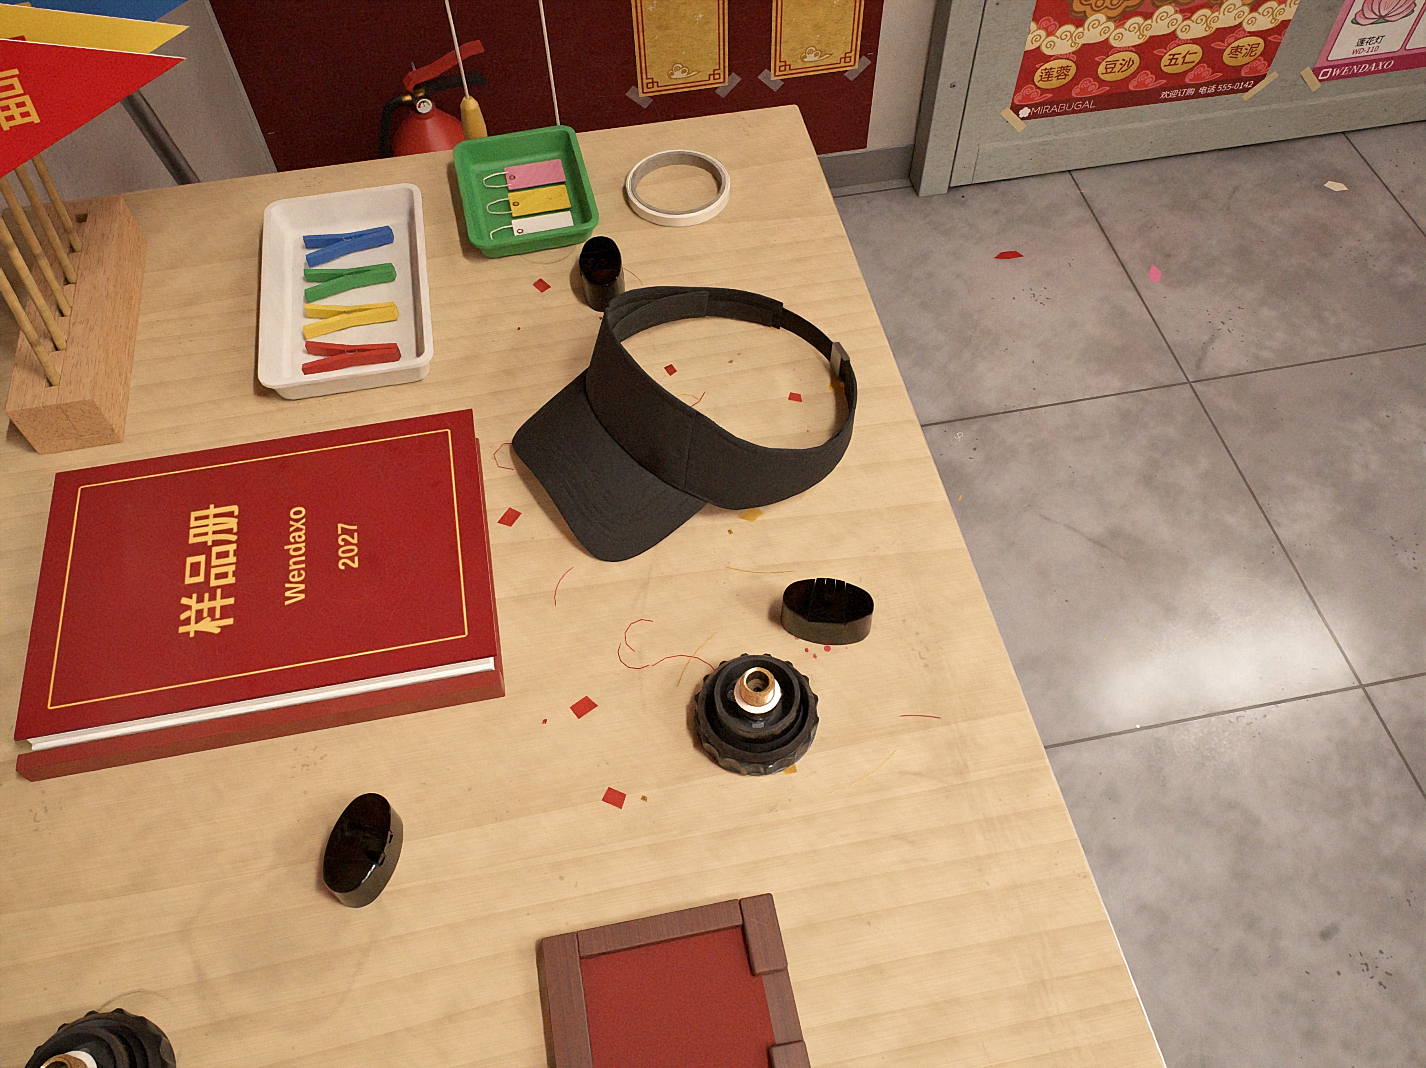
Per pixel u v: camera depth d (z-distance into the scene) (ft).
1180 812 5.132
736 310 2.936
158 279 3.078
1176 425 6.376
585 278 2.937
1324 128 7.658
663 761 2.292
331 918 2.125
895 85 6.971
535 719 2.346
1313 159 7.637
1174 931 4.841
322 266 3.090
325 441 2.655
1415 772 5.226
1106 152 7.456
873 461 2.709
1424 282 6.982
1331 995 4.692
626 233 3.161
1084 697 5.452
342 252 3.094
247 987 2.058
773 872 2.165
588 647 2.438
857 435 2.754
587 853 2.189
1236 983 4.722
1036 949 2.081
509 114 6.610
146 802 2.255
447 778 2.276
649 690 2.380
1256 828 5.087
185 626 2.382
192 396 2.844
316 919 2.124
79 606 2.412
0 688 2.398
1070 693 5.465
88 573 2.458
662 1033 1.981
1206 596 5.757
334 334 2.949
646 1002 2.010
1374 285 6.972
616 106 6.705
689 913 2.075
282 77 6.158
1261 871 4.980
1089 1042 1.993
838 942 2.092
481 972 2.068
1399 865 4.989
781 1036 1.979
